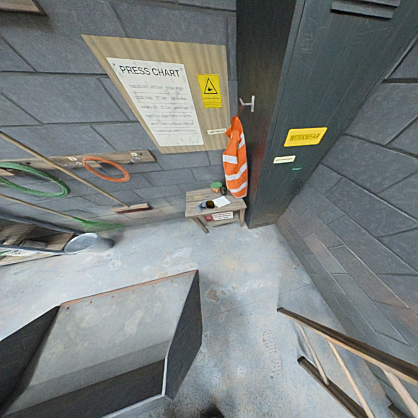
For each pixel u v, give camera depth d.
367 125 0.499
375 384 0.816
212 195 1.238
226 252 1.437
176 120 0.717
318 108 0.447
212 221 1.452
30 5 0.363
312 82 0.374
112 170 0.906
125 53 0.483
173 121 0.718
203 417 0.727
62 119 0.611
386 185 0.497
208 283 1.213
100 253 1.407
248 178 0.946
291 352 0.908
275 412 0.741
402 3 0.282
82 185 0.957
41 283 1.191
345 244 0.762
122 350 0.880
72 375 0.796
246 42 0.452
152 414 0.731
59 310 1.027
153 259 1.368
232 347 0.921
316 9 0.262
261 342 0.941
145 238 1.550
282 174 0.746
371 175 0.534
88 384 0.752
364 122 0.505
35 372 0.809
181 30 0.473
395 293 0.582
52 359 0.847
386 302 0.627
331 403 0.765
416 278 0.493
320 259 1.024
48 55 0.455
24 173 0.787
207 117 0.740
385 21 0.300
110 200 1.162
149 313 1.023
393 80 0.408
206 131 0.809
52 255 1.283
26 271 1.263
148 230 1.633
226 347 0.921
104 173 0.912
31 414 0.632
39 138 0.654
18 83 0.492
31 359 0.846
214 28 0.486
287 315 0.912
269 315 1.052
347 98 0.440
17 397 0.734
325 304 1.110
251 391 0.791
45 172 0.811
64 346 0.889
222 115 0.749
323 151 0.652
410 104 0.387
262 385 0.807
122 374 0.770
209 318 1.033
